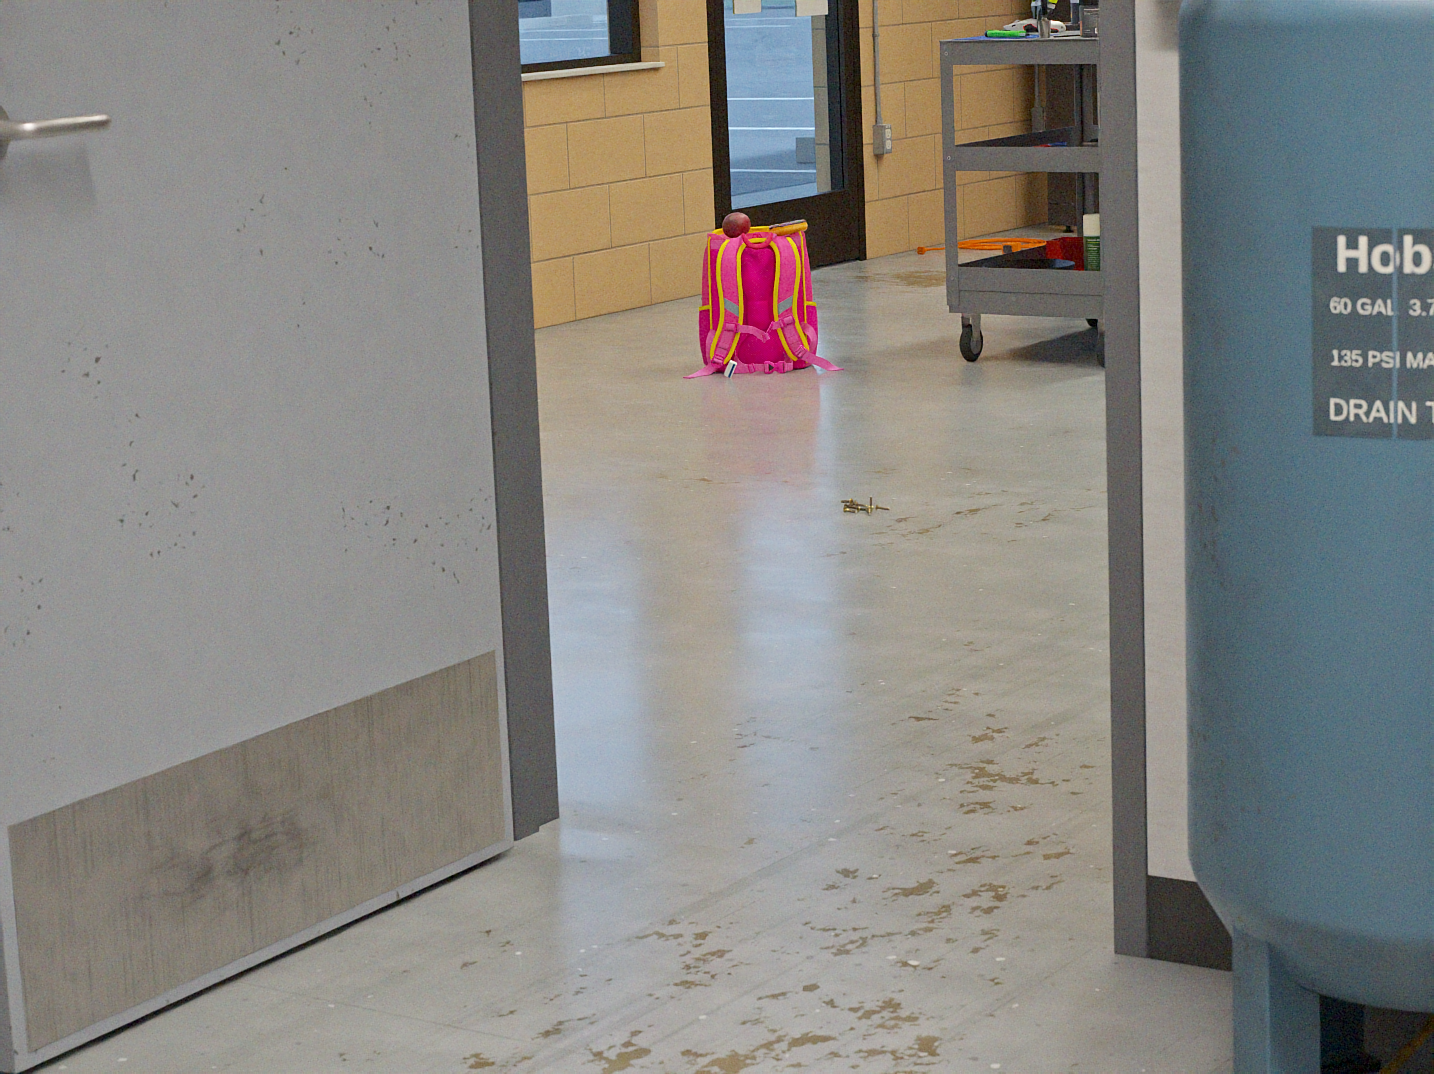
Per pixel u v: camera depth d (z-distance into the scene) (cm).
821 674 493.0
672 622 534.4
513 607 404.3
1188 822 296.2
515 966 358.8
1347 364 265.0
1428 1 256.6
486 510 391.7
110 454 332.7
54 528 326.2
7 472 319.8
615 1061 327.2
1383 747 269.8
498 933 371.0
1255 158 268.4
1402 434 263.8
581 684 492.9
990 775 430.9
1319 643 271.5
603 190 964.0
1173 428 338.8
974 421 735.3
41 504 324.3
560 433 742.4
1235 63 268.9
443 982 354.3
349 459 367.6
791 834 406.7
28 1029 327.6
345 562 368.3
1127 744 348.7
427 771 384.6
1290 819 276.8
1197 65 275.2
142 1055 334.5
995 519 614.3
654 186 986.6
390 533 375.3
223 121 344.5
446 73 378.5
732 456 700.1
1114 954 354.5
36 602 324.6
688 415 762.0
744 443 717.2
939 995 343.4
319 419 362.3
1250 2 267.0
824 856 396.5
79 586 330.0
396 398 374.5
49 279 323.0
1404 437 263.8
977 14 1150.6
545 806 415.7
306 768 364.4
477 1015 343.0
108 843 336.3
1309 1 261.9
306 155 357.0
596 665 505.3
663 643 519.0
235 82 345.7
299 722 362.8
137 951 341.4
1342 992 281.0
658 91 984.6
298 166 356.0
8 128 310.6
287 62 353.0
